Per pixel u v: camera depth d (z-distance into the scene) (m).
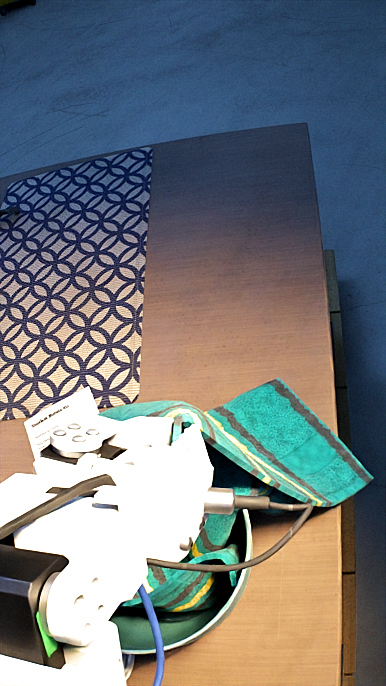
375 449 1.110
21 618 0.142
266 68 1.956
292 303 0.602
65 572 0.151
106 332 0.638
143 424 0.289
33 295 0.700
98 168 0.814
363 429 1.140
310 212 0.667
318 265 0.621
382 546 1.002
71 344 0.641
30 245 0.755
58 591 0.144
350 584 0.883
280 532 0.477
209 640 0.438
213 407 0.559
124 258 0.695
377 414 1.149
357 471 0.489
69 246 0.733
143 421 0.295
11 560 0.155
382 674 0.870
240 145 0.768
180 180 0.755
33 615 0.141
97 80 2.208
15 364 0.647
